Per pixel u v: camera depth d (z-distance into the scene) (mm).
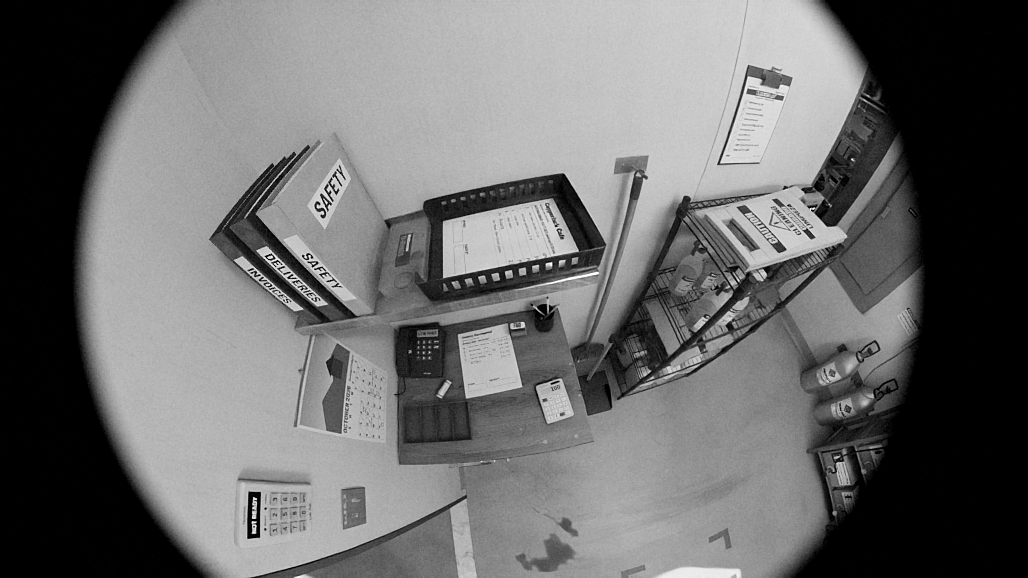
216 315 321
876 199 596
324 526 373
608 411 1555
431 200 603
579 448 1441
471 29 339
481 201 625
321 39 292
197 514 143
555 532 1123
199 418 228
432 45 352
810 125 453
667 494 1121
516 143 536
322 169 384
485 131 506
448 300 494
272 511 262
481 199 639
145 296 184
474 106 459
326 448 505
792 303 1478
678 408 1449
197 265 292
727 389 1421
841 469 571
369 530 500
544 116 491
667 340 987
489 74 411
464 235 591
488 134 512
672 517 1016
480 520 1229
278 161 451
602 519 1123
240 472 259
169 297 228
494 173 591
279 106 361
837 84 308
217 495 194
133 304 162
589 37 359
